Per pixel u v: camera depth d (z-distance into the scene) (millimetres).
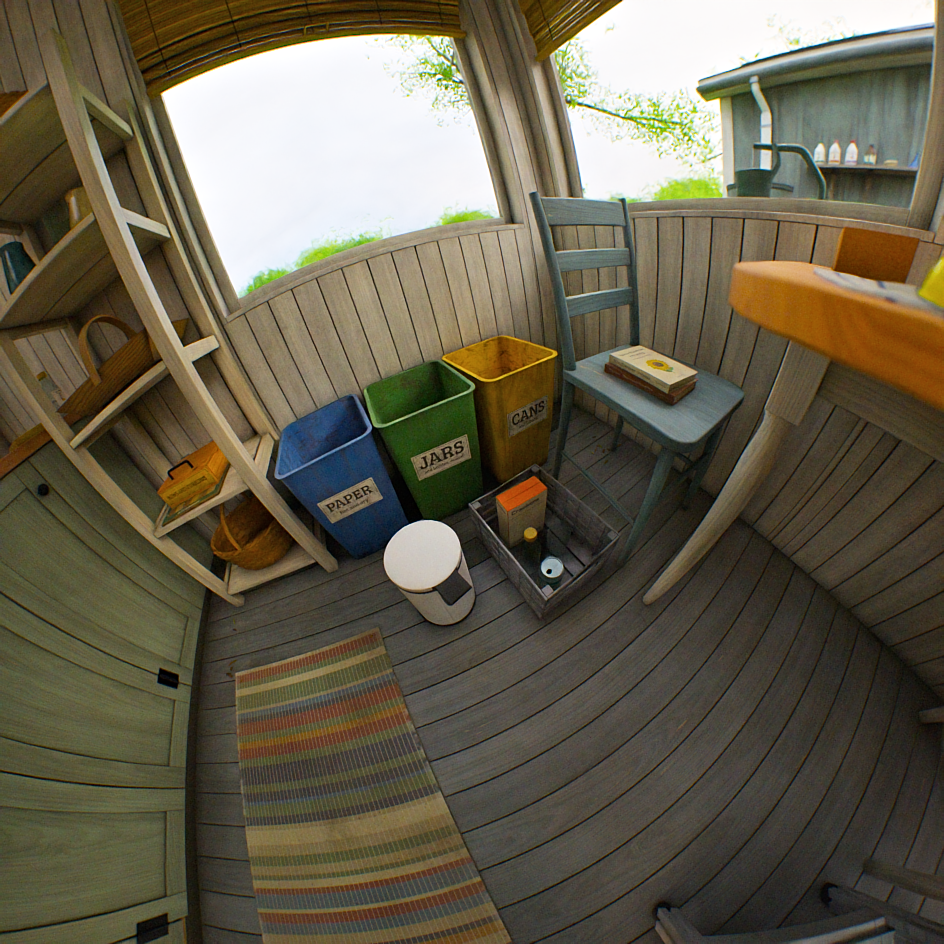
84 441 381
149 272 440
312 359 792
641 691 345
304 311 707
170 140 287
